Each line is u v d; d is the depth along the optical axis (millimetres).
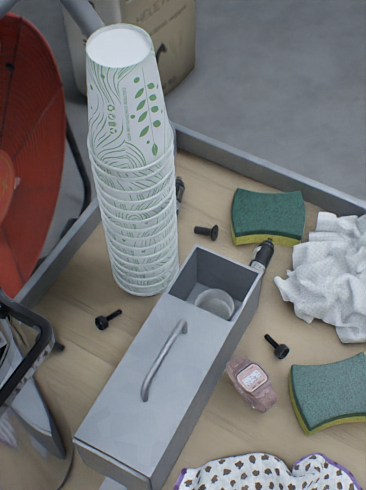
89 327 767
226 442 691
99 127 573
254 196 833
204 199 866
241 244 827
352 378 699
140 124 564
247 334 759
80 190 1797
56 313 777
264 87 2003
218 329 671
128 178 611
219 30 2150
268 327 763
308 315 760
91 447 667
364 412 679
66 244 789
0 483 546
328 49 2093
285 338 755
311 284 750
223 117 1938
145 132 573
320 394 690
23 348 484
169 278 779
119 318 772
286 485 628
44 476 601
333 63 2057
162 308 685
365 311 739
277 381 727
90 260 817
